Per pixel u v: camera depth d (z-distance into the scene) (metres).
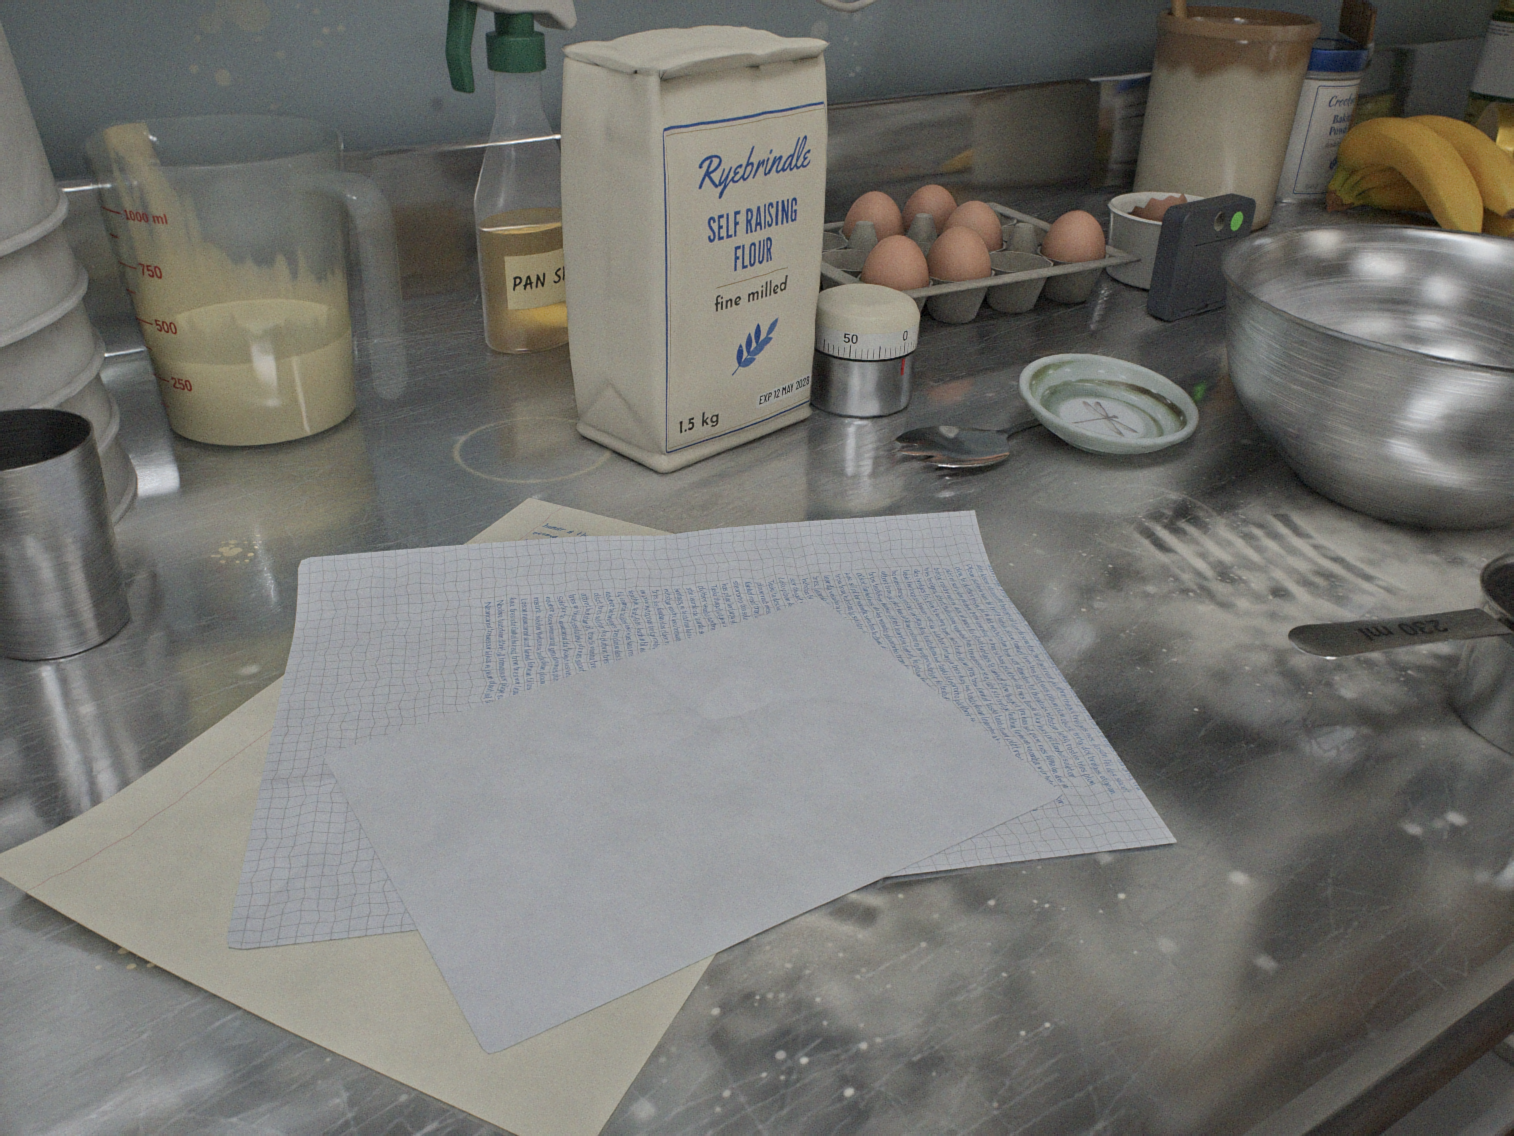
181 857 0.404
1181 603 0.555
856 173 1.022
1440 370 0.535
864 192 1.035
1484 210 1.061
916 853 0.413
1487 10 1.458
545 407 0.720
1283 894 0.404
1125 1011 0.363
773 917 0.387
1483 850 0.424
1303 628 0.444
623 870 0.402
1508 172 0.985
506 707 0.474
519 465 0.656
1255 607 0.552
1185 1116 0.334
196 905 0.387
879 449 0.683
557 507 0.614
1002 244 0.905
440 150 0.835
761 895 0.394
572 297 0.639
